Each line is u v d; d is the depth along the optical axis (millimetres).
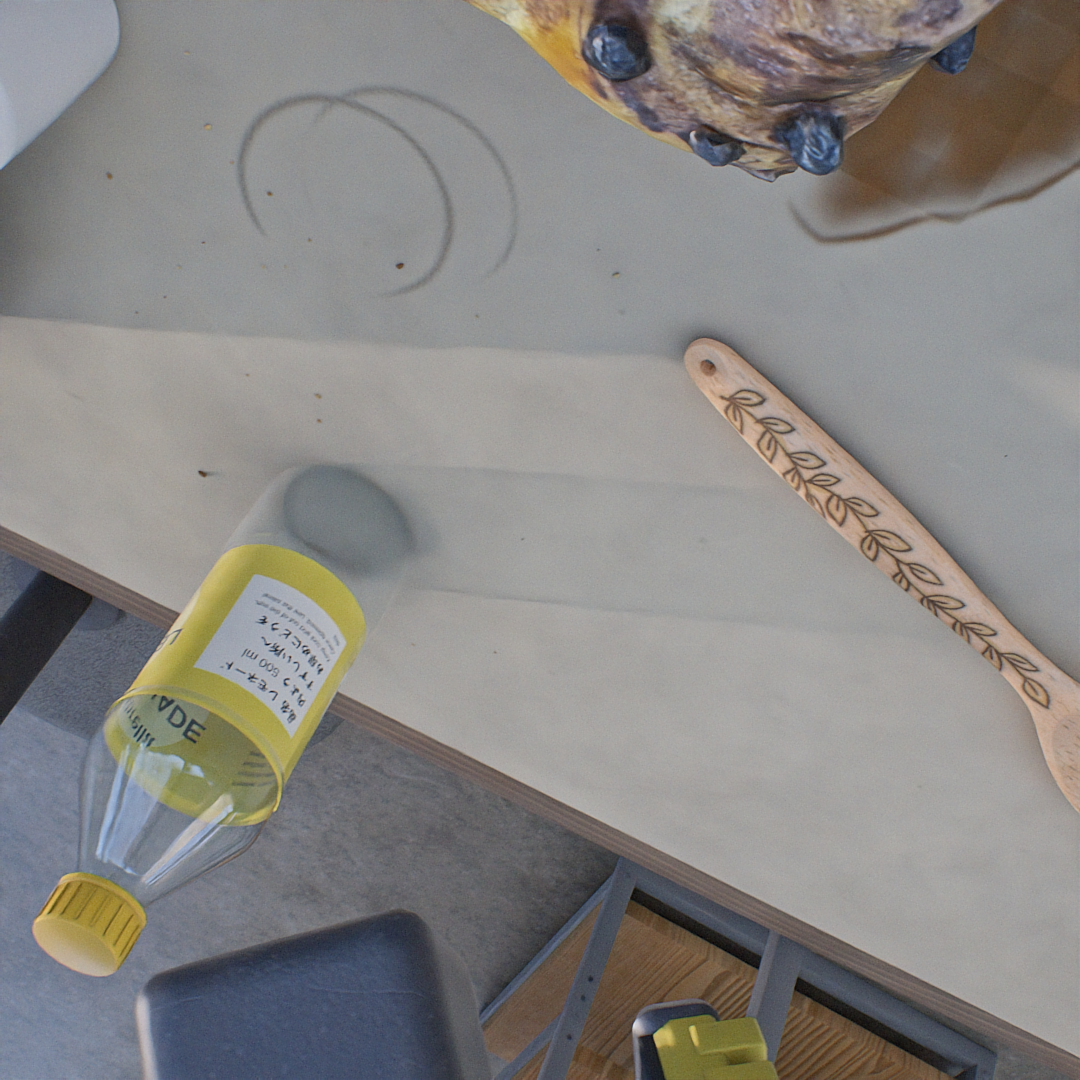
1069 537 579
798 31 336
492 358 607
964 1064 1989
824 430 582
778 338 563
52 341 673
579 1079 1827
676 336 575
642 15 349
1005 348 538
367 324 615
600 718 719
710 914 1956
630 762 732
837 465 574
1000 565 596
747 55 348
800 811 718
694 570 645
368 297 607
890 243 526
